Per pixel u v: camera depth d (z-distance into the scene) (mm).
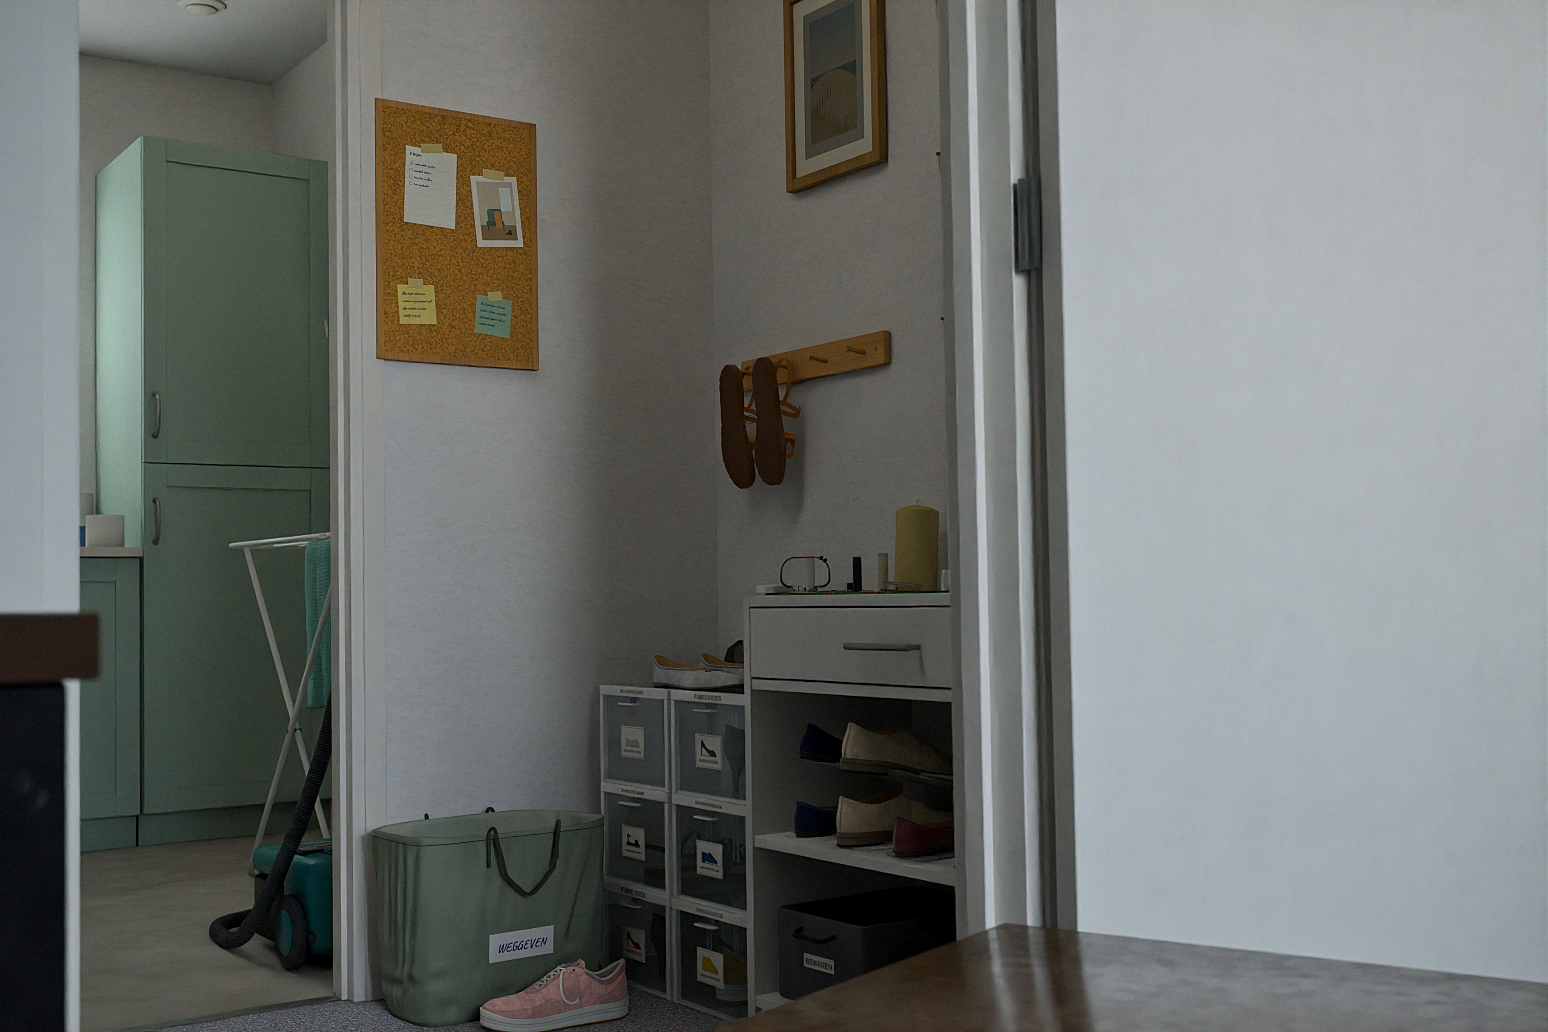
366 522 3133
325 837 4023
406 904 2917
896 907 2956
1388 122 1747
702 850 2978
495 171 3311
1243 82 1686
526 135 3357
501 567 3302
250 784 5285
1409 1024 1135
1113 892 1594
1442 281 1763
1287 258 1695
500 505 3306
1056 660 1616
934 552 2923
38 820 673
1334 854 1685
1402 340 1742
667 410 3540
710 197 3626
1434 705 1736
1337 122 1724
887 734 2743
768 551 3440
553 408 3383
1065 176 1609
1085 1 1625
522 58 3376
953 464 1734
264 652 5336
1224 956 1353
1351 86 1732
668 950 3066
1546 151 1820
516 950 2978
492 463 3300
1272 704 1666
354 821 3103
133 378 5234
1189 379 1648
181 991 3202
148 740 5111
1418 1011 1169
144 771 5100
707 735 2970
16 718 670
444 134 3253
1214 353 1660
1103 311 1618
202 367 5260
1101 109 1626
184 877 4537
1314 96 1716
